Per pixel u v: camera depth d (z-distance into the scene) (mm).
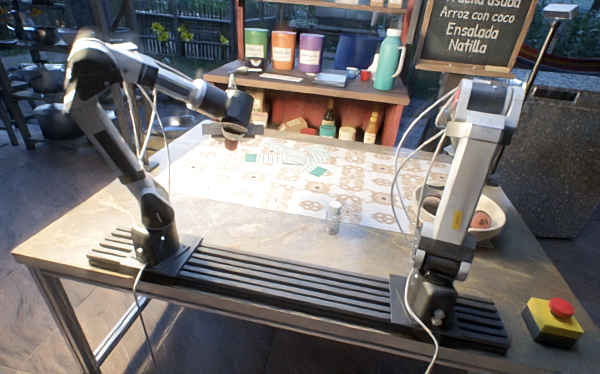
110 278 704
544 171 1856
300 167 1195
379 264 784
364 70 1775
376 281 701
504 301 713
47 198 2097
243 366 1250
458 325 606
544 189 1911
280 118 2188
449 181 529
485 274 782
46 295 816
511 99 495
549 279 784
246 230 858
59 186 2228
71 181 2295
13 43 2218
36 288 1489
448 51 1674
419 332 616
